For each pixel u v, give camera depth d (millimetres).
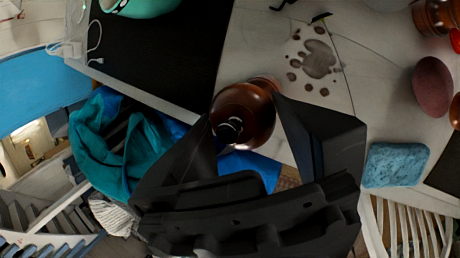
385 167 156
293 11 159
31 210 791
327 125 58
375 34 131
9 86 284
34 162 2264
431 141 132
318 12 149
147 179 67
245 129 117
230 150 332
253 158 308
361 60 150
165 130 328
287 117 90
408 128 147
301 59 177
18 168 1642
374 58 142
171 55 233
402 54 123
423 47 104
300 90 191
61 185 1494
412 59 118
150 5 146
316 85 182
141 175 218
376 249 171
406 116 144
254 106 111
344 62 159
